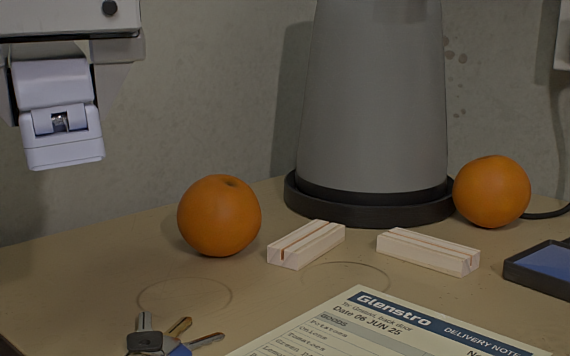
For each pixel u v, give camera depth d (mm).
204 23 714
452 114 808
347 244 598
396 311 474
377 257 570
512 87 746
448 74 802
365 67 615
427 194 650
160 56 685
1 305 484
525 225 647
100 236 616
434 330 449
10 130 595
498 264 557
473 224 649
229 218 537
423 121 631
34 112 289
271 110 808
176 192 736
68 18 267
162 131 706
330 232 584
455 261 529
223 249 548
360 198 638
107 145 665
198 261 561
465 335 442
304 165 674
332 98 635
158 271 542
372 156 628
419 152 635
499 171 610
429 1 616
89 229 633
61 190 641
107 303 487
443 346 429
